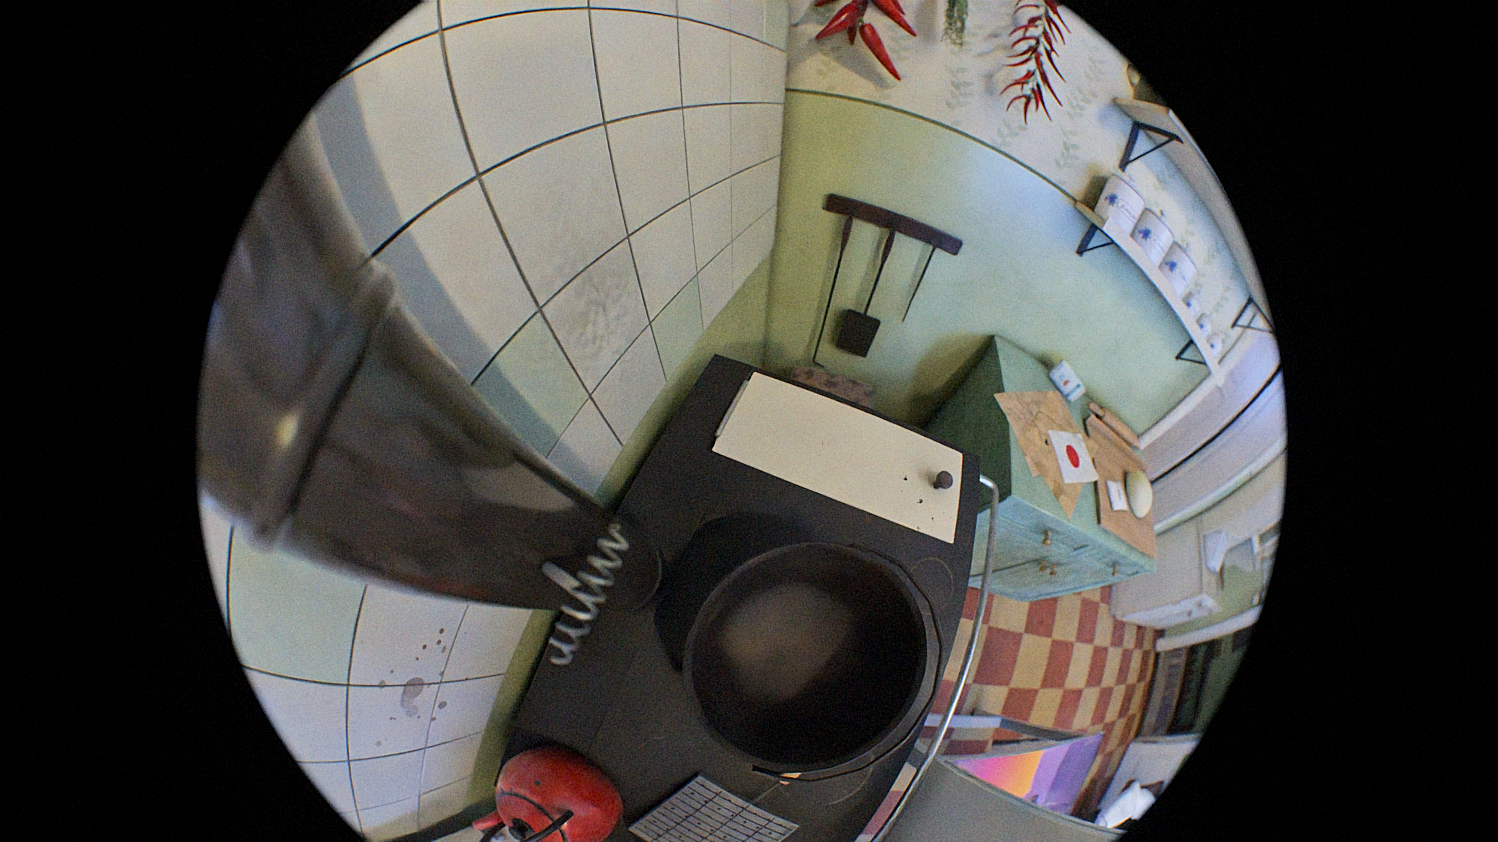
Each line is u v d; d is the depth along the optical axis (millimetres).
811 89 398
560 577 145
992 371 727
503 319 218
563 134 159
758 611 410
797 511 484
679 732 321
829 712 308
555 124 144
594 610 145
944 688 929
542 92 107
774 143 520
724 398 584
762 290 955
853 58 287
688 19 129
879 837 198
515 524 125
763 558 319
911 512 473
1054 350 634
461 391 98
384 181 52
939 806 215
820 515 481
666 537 463
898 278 772
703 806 247
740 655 378
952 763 296
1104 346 489
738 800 260
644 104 204
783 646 389
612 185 250
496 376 235
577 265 272
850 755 209
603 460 474
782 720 307
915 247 665
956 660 987
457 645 230
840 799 253
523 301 231
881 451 526
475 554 101
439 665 195
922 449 529
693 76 219
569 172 194
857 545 308
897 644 309
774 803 257
